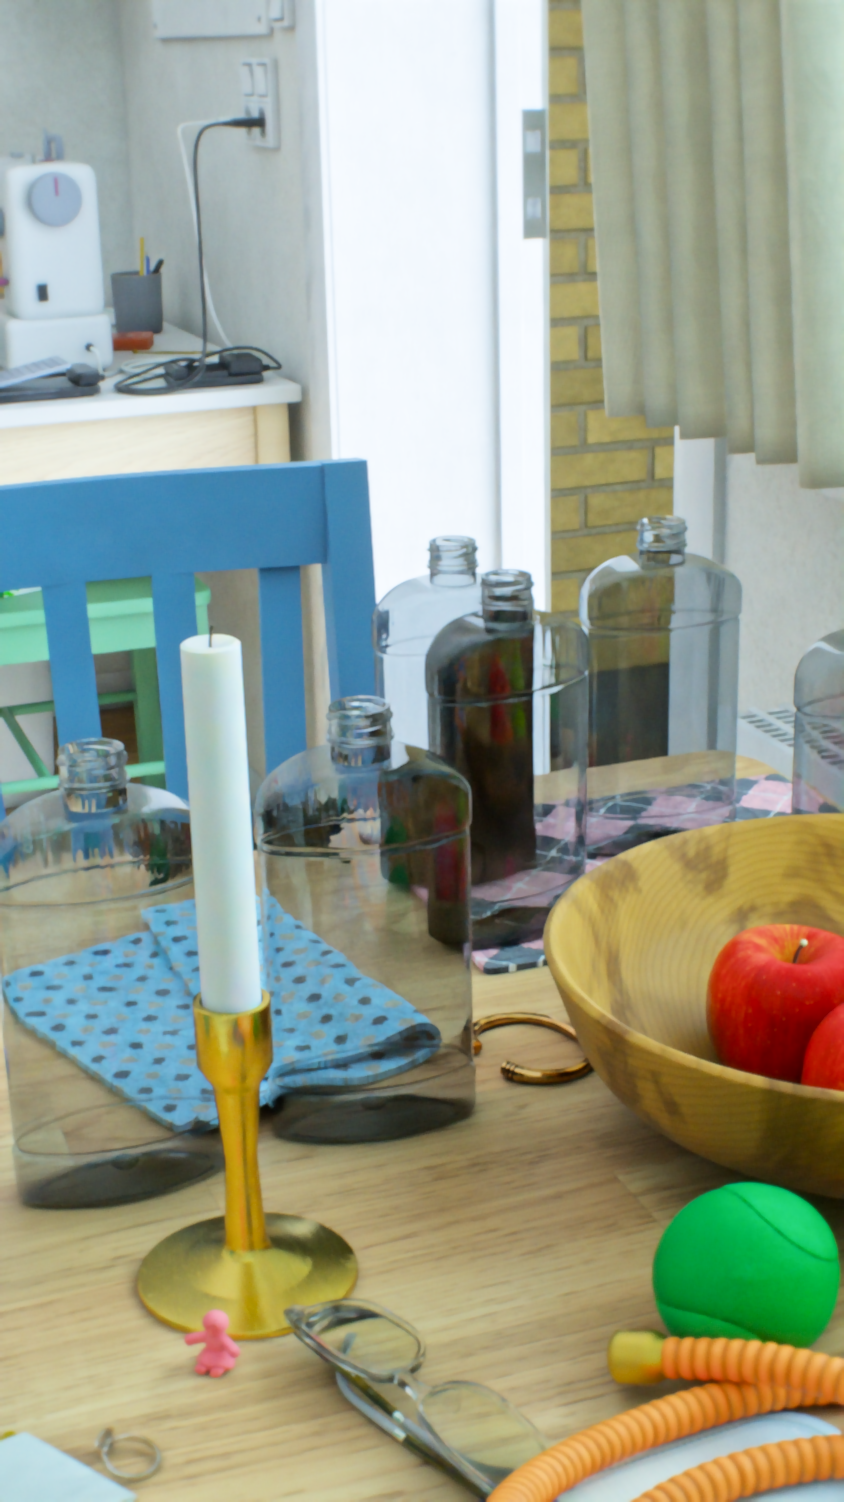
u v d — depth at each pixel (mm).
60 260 2858
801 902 993
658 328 1549
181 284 3373
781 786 1275
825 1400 702
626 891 951
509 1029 984
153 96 3381
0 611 2829
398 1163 869
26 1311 773
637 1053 786
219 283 3155
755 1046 880
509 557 2836
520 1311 766
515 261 2710
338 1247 802
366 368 2696
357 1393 722
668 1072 776
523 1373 730
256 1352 746
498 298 2720
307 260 2687
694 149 1456
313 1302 767
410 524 2784
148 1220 832
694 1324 708
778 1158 768
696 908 977
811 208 1305
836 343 1335
